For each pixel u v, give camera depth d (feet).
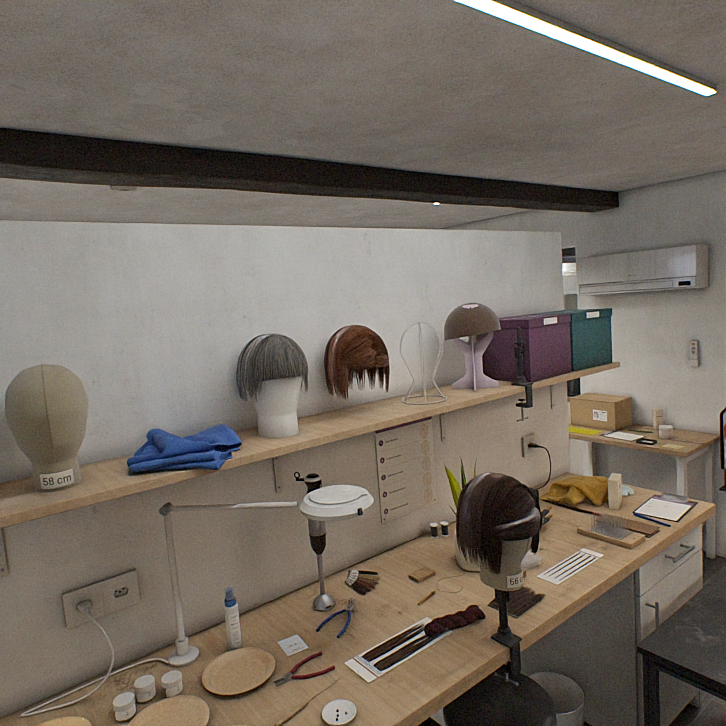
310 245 5.858
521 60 4.859
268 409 4.987
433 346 7.013
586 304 13.456
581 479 7.816
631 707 6.655
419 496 6.943
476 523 4.491
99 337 4.641
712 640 5.324
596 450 13.731
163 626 5.059
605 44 4.556
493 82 5.323
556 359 7.194
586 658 7.064
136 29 3.831
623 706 6.738
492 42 4.462
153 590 4.992
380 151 7.496
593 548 6.295
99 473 4.298
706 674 4.879
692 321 11.641
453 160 8.326
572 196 11.492
